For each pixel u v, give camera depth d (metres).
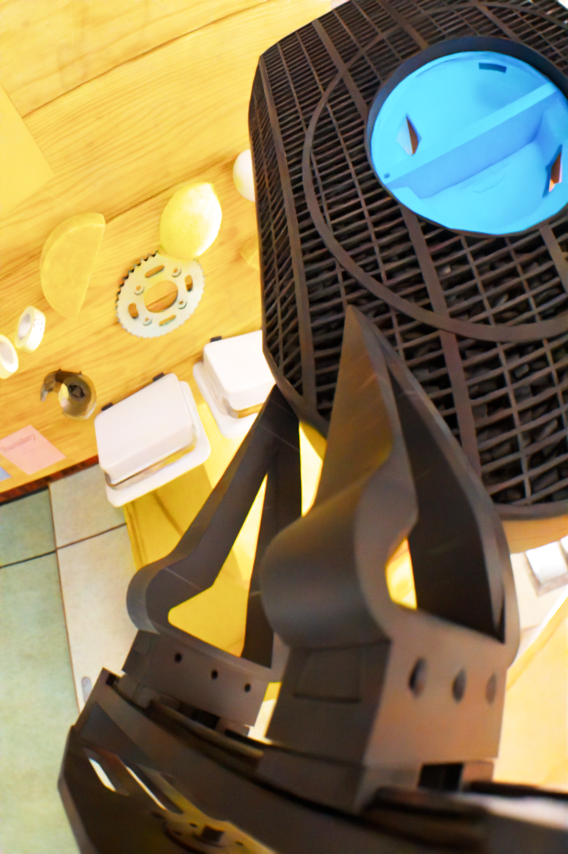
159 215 0.527
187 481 0.944
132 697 0.070
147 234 0.540
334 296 0.103
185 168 0.496
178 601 0.082
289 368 0.111
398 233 0.092
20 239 0.503
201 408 1.004
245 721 0.065
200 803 0.055
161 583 0.084
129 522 1.239
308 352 0.097
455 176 0.096
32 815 1.032
